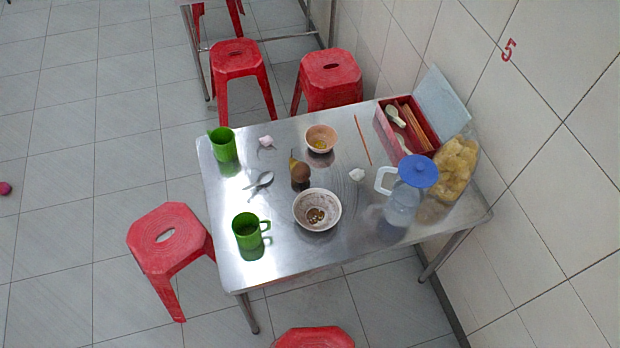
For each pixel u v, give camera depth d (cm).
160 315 176.8
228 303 180.6
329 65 193.6
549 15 88.5
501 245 126.9
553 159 97.5
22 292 180.6
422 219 123.1
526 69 99.4
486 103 118.3
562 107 91.2
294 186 129.0
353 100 197.3
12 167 220.4
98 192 212.4
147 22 298.4
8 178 216.1
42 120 240.7
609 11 74.5
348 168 133.5
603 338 93.5
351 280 188.1
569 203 95.5
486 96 117.5
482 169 127.9
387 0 165.8
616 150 80.0
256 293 183.6
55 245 194.4
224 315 177.6
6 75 263.2
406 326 176.5
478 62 117.5
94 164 223.0
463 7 118.3
